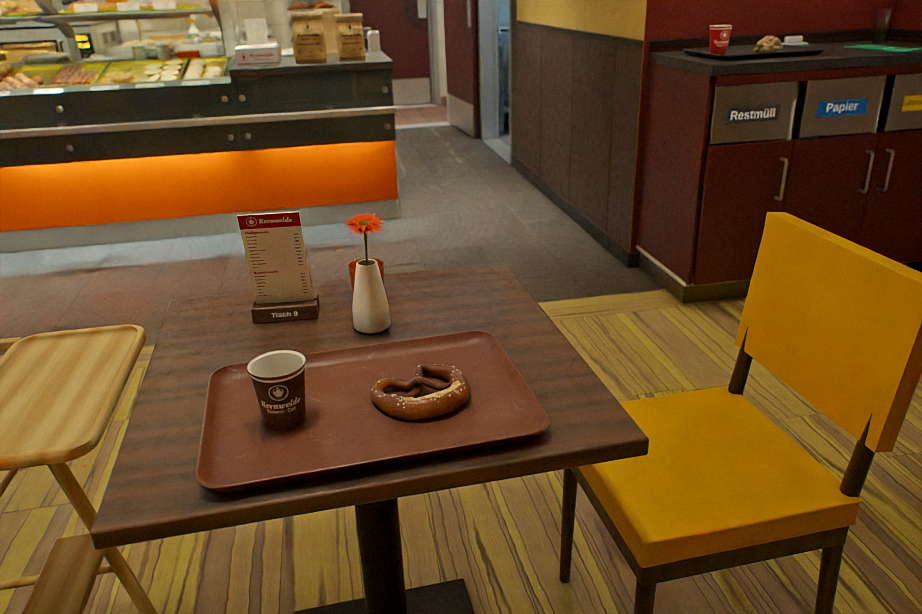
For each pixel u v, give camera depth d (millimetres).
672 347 2780
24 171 3902
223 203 4170
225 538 1893
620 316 3047
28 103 3668
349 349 1187
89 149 3807
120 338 1290
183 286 3516
